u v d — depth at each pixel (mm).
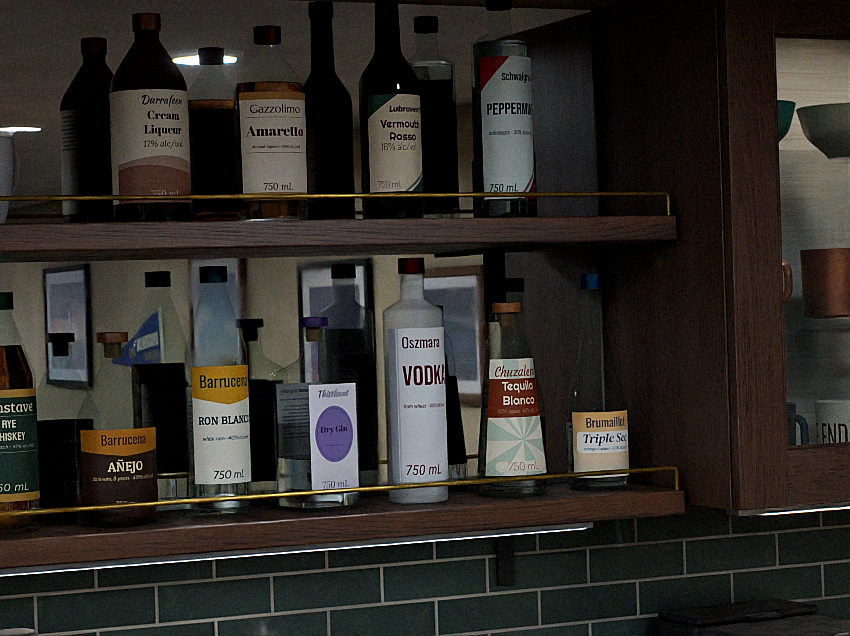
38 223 2397
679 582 2972
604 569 2924
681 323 2748
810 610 2916
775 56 2668
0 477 2432
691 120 2711
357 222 2555
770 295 2658
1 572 2393
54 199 2408
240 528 2491
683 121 2728
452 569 2830
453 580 2830
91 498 2484
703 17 2678
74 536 2410
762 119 2655
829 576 3075
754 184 2649
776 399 2660
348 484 2603
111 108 2529
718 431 2676
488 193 2632
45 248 2399
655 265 2802
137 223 2443
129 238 2439
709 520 2993
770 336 2657
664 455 2797
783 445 2664
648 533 2953
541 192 2662
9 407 2435
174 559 2476
